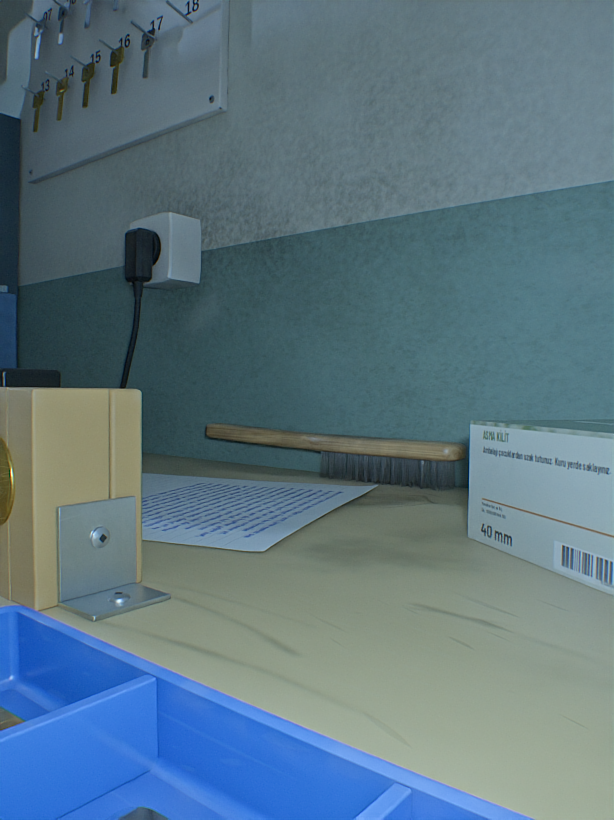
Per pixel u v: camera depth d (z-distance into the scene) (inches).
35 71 34.76
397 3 21.20
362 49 22.10
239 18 25.72
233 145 26.04
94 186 32.11
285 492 18.40
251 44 25.34
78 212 33.02
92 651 5.34
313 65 23.44
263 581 10.06
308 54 23.57
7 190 35.94
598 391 17.60
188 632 7.90
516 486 11.61
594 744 5.36
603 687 6.43
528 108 18.59
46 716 4.17
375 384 22.08
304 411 24.02
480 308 19.68
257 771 4.19
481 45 19.42
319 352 23.53
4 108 37.95
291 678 6.67
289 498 17.41
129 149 30.30
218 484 19.91
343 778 3.75
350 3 22.37
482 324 19.66
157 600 8.96
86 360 32.74
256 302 25.40
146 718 4.73
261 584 9.91
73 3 32.38
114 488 9.39
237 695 6.27
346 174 22.64
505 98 19.01
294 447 22.57
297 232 24.06
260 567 10.85
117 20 30.04
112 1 30.29
